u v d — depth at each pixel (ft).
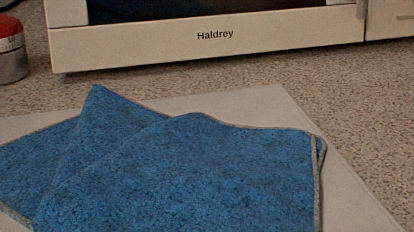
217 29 2.286
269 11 2.332
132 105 1.892
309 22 2.399
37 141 1.764
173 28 2.231
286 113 1.985
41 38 2.622
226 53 2.330
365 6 2.290
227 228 1.326
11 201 1.496
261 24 2.336
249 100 2.069
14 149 1.721
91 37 2.147
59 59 2.137
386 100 2.121
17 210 1.463
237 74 2.305
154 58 2.246
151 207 1.355
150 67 2.352
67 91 2.142
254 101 2.063
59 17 2.090
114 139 1.667
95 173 1.407
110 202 1.344
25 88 2.158
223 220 1.347
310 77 2.291
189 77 2.271
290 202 1.462
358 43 2.634
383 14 2.493
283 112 1.992
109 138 1.667
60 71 2.152
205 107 2.015
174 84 2.212
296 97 2.130
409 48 2.590
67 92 2.134
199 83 2.224
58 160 1.671
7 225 1.433
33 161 1.665
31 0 3.126
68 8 2.089
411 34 2.569
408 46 2.611
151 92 2.147
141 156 1.511
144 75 2.281
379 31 2.514
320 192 1.579
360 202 1.542
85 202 1.327
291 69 2.358
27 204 1.485
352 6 2.436
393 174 1.690
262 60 2.437
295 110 2.006
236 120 1.935
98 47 2.166
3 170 1.621
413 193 1.608
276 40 2.379
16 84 2.188
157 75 2.283
